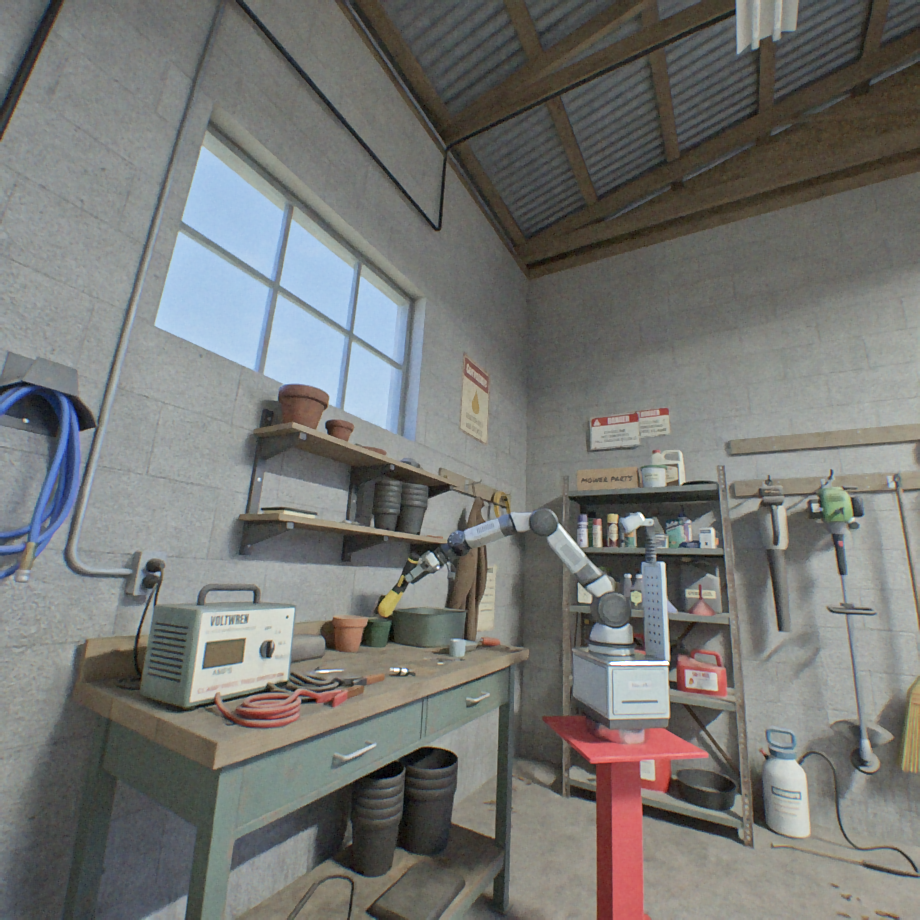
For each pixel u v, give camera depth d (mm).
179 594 1198
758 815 2230
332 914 1216
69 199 1043
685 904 1582
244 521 1379
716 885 1689
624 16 2270
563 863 1807
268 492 1467
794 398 2633
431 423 2339
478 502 2459
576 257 3631
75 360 1037
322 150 1802
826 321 2639
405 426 2252
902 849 1927
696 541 2424
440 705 1305
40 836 900
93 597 1029
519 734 2944
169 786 803
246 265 1574
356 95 2016
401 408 2273
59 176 1028
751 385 2767
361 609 1789
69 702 971
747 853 1902
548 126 2947
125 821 1036
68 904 867
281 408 1445
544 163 3197
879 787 2062
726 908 1563
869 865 1790
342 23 1966
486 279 3074
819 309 2672
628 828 1304
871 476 2348
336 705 915
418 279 2342
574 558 1548
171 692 834
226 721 793
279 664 1002
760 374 2756
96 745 941
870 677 2178
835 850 1925
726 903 1589
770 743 2204
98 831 908
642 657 1417
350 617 1622
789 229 2861
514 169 3204
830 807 2133
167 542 1183
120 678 1015
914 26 2651
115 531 1081
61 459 923
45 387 897
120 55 1158
